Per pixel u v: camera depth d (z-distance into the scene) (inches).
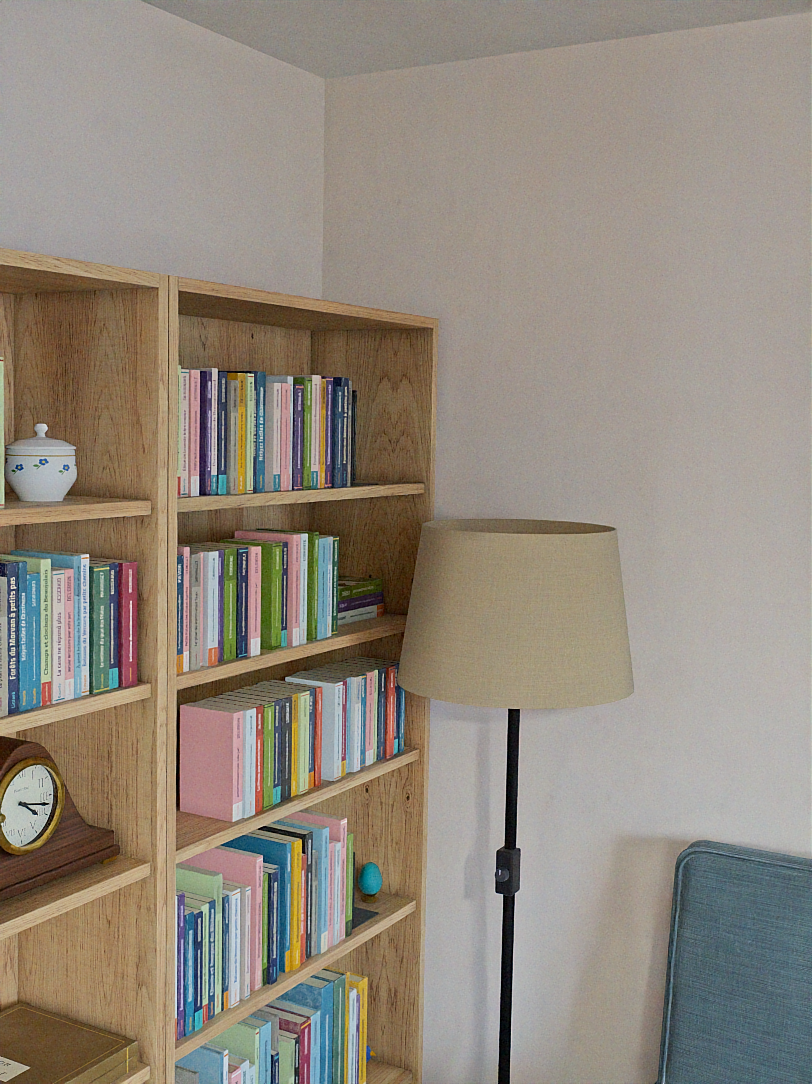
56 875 70.74
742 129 89.19
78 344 75.24
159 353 72.31
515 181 97.93
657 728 95.06
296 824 92.65
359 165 104.69
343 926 94.86
